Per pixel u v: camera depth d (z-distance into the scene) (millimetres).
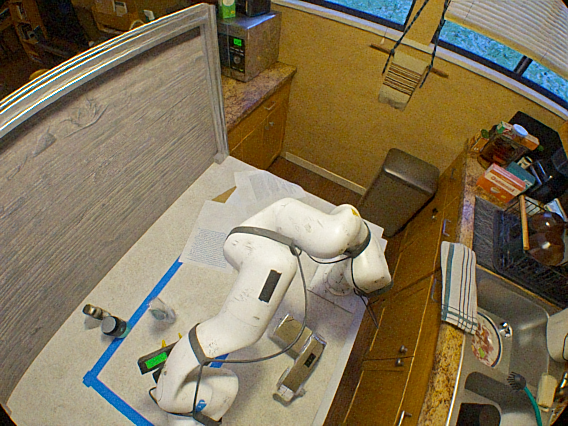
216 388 394
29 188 495
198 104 911
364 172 2106
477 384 794
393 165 1601
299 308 862
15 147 433
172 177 969
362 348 1565
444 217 1349
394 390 953
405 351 1026
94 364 688
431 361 824
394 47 1293
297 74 1751
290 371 661
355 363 1510
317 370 756
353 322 854
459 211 1149
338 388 1422
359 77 1552
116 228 808
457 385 699
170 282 864
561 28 825
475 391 840
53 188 551
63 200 589
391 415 858
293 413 683
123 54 529
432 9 1092
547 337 791
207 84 902
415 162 1642
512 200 1197
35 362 655
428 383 736
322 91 1754
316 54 1577
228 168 1191
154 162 841
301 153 2315
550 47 917
